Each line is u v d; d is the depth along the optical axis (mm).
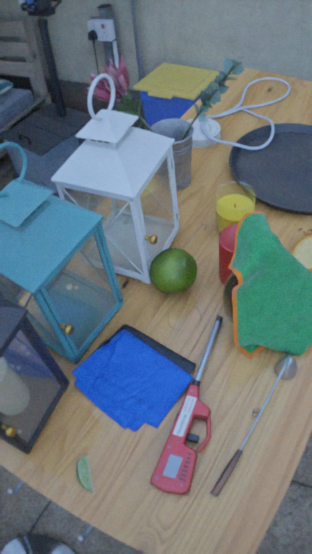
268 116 1043
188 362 599
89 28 2052
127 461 510
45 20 1781
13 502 1169
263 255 510
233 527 443
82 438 532
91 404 568
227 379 590
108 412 556
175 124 829
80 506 463
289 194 836
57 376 547
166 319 663
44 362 510
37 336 483
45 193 487
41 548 1035
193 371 601
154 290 702
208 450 519
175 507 465
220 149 953
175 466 484
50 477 490
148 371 583
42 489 477
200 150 953
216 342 632
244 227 551
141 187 578
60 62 2483
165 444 507
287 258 531
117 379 577
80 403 569
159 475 477
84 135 567
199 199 844
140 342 611
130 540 432
